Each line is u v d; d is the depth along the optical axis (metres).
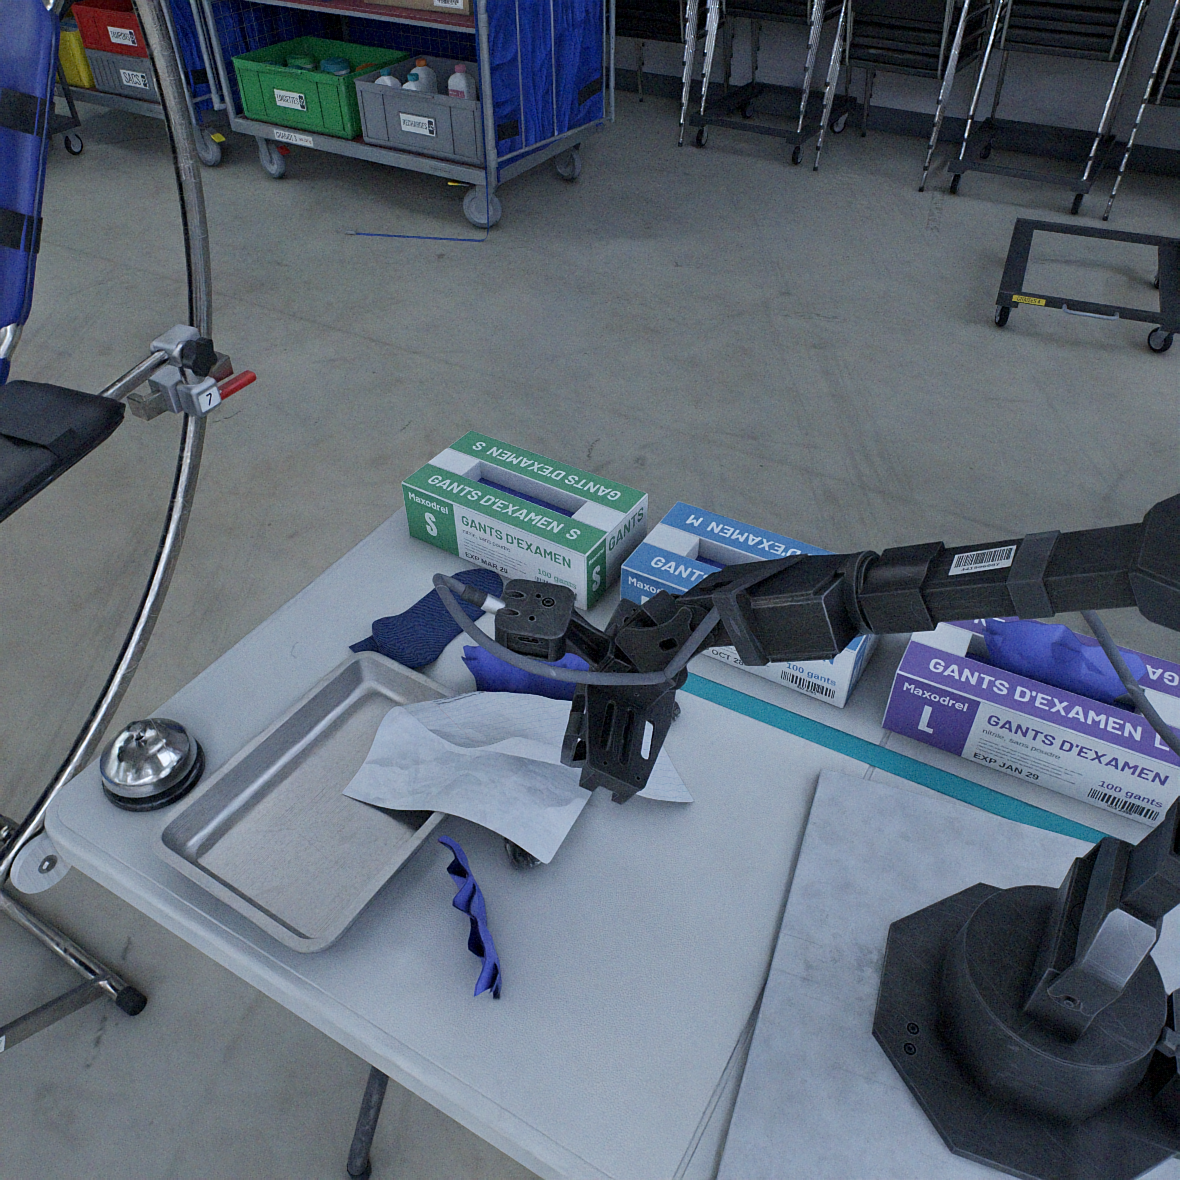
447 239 3.651
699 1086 0.680
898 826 0.826
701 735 0.914
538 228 3.725
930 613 0.511
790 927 0.759
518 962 0.749
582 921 0.774
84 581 2.222
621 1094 0.677
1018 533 2.320
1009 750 0.860
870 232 3.667
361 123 3.696
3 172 1.012
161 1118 1.368
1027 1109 0.647
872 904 0.773
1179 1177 0.627
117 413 0.935
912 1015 0.697
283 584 2.208
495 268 3.459
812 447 2.599
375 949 0.758
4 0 0.976
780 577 0.563
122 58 4.089
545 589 0.656
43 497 2.464
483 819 0.797
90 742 1.243
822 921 0.762
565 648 0.645
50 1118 1.369
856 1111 0.658
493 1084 0.683
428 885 0.799
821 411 2.733
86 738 1.241
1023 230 3.359
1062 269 3.410
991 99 4.258
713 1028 0.710
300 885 0.796
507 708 0.859
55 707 1.939
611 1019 0.716
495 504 1.058
